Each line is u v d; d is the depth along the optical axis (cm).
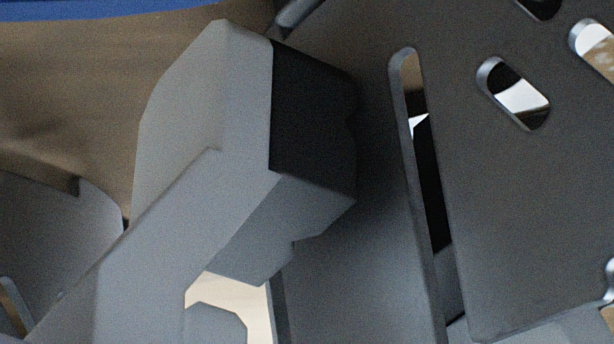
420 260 16.5
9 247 20.6
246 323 29.6
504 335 15.7
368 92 17.3
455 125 16.4
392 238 16.8
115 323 14.2
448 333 18.3
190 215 15.3
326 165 16.7
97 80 19.9
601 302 15.1
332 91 17.2
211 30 17.2
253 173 16.1
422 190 18.1
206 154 15.9
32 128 20.9
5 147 21.3
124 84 20.1
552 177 15.6
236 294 28.0
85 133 21.2
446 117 16.5
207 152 15.9
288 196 16.6
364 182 17.2
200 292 27.6
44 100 20.2
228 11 18.8
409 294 16.5
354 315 17.2
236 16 18.9
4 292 26.3
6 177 21.0
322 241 17.9
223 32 16.9
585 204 15.4
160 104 17.7
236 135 16.2
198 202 15.5
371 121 17.2
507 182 15.9
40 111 20.4
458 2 16.6
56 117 20.7
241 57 16.8
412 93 21.5
